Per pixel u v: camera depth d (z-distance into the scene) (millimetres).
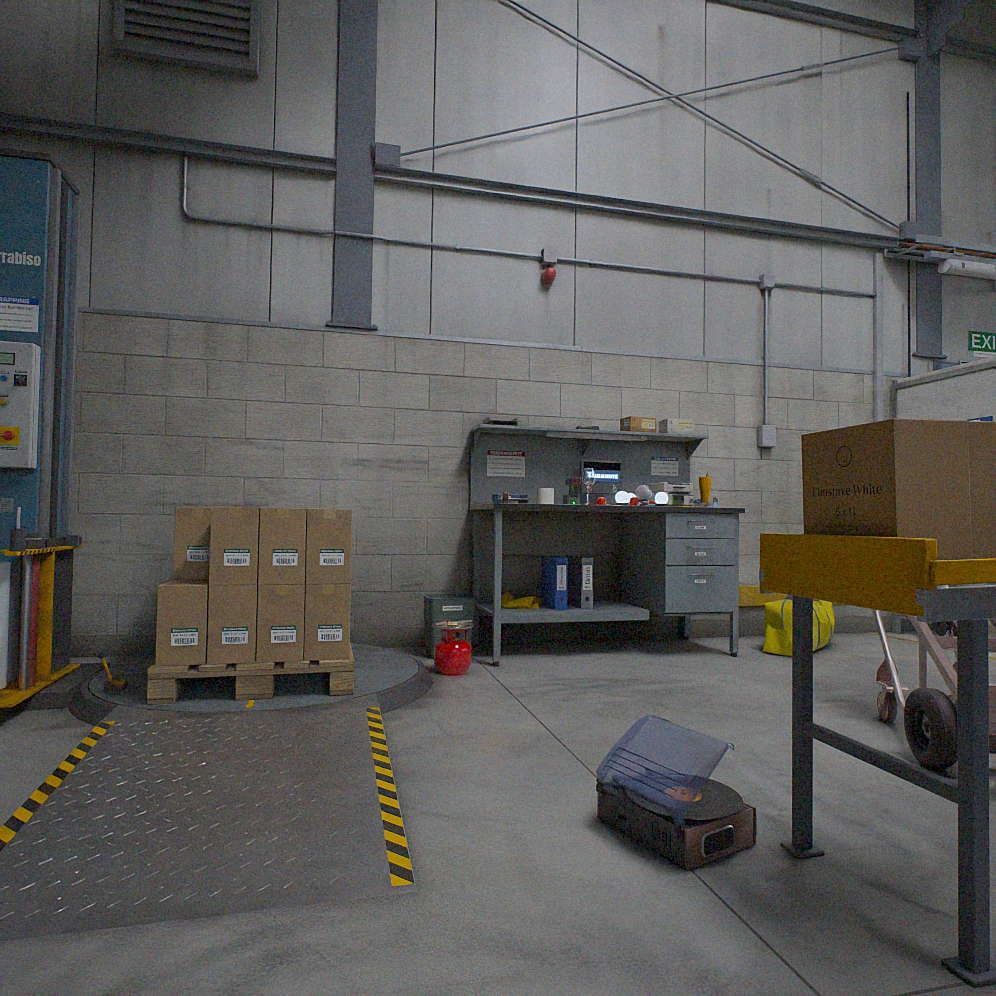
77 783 1949
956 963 1249
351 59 4301
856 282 5220
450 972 1224
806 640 1695
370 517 4275
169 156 4041
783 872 1592
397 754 2352
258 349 4137
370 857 1614
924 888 1529
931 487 1364
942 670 2333
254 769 2077
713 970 1240
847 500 1469
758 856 1667
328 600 2871
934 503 1364
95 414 3909
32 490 2951
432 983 1194
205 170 4088
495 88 4549
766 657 4147
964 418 4627
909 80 5394
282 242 4187
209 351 4068
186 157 4039
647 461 4726
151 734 2329
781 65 5105
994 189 5579
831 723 2790
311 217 4234
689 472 4803
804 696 1690
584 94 4706
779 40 5106
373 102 4328
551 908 1431
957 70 5516
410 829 1786
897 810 1947
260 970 1222
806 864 1631
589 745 2476
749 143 5019
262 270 4154
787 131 5103
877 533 1390
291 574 2835
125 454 3942
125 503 3936
